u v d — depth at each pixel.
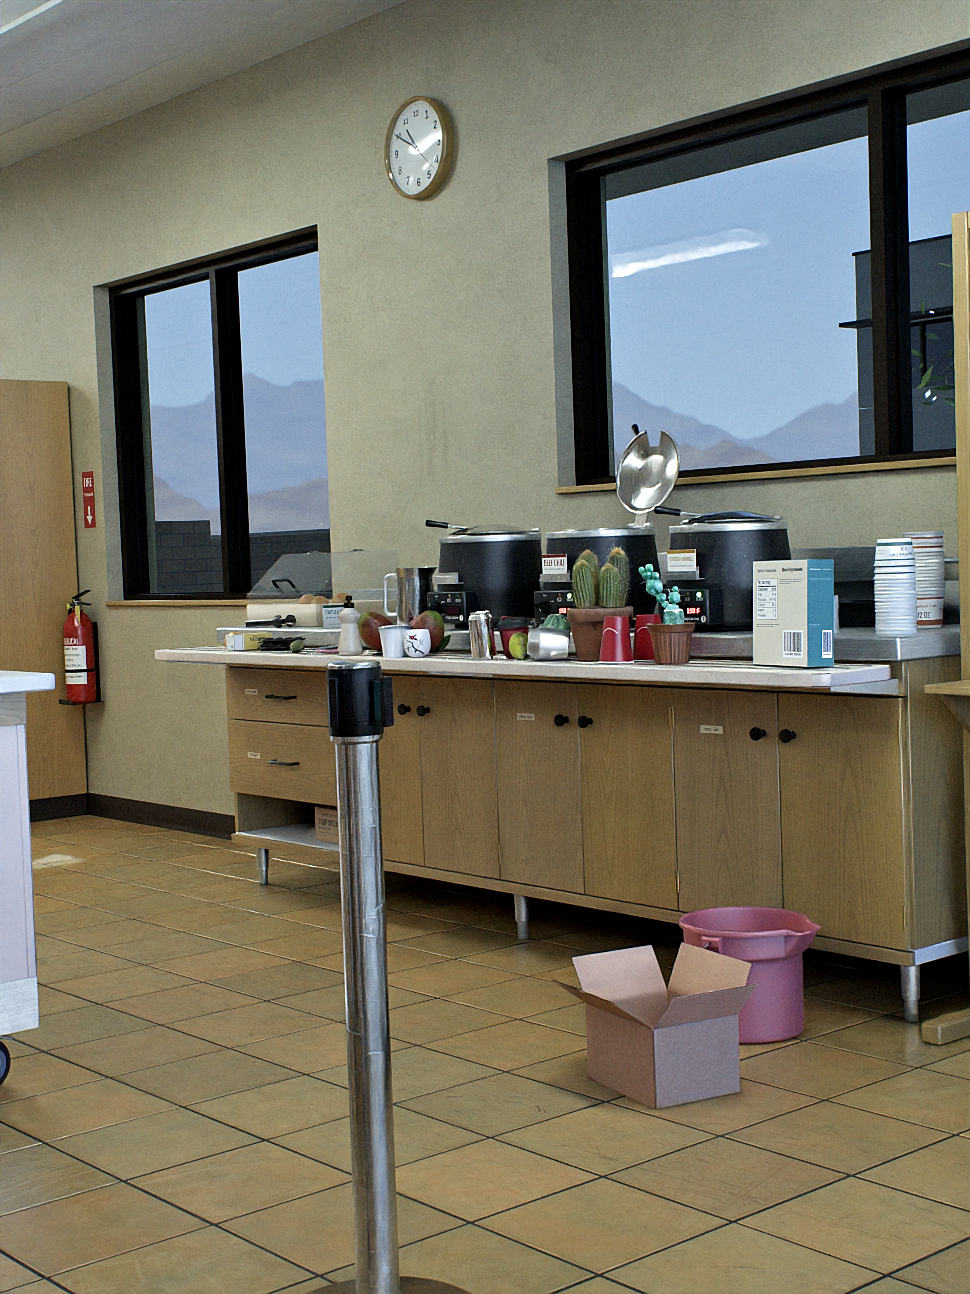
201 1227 3.082
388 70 6.272
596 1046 3.813
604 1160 3.335
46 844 7.407
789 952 4.051
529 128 5.744
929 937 4.157
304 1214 3.119
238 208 7.034
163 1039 4.298
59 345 8.210
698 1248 2.906
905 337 4.882
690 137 5.328
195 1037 4.305
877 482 4.796
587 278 5.748
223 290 7.355
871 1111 3.572
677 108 5.260
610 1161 3.329
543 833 5.042
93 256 7.922
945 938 4.197
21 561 8.012
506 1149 3.417
